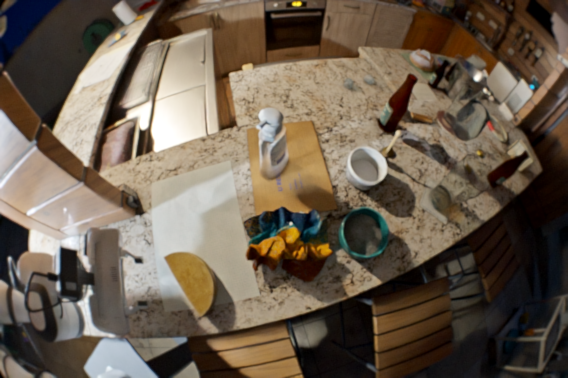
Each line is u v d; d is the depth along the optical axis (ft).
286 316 1.166
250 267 1.278
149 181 1.477
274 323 1.992
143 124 2.224
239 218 1.401
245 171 1.543
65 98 6.465
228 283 1.228
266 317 1.158
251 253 1.246
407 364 1.760
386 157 1.555
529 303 3.222
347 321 4.122
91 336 3.184
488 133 1.940
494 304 4.033
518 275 4.336
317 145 1.647
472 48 5.728
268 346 1.881
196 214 1.395
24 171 0.447
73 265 0.527
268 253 1.187
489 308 4.003
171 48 3.134
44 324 0.378
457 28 5.949
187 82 2.658
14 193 0.460
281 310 1.180
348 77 2.875
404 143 1.726
